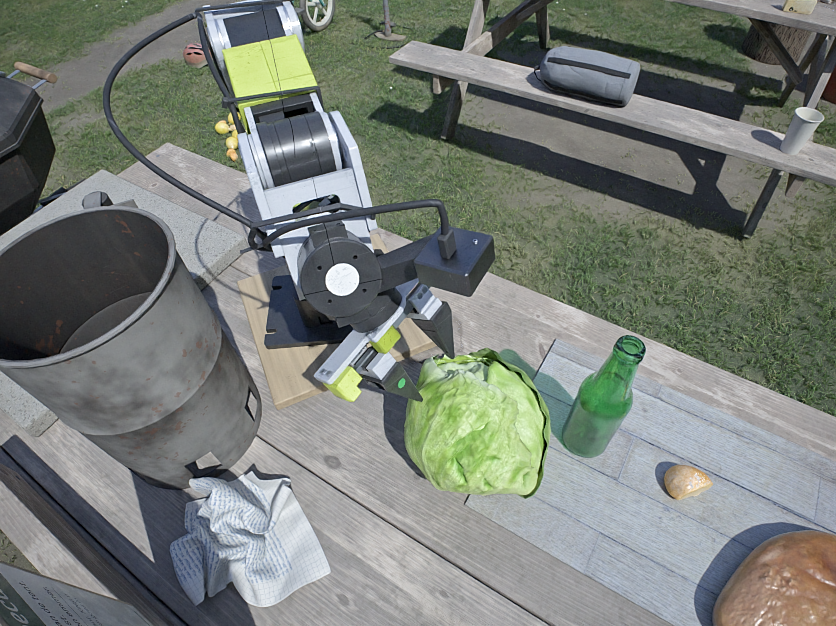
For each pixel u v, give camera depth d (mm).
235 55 412
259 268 792
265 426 619
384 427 613
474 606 487
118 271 524
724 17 3414
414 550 523
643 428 595
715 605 458
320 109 392
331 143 373
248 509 512
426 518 543
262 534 535
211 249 780
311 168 375
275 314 698
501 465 461
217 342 507
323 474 578
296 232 367
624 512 535
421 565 513
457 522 539
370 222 377
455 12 3519
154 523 547
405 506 552
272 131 364
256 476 579
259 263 799
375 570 512
